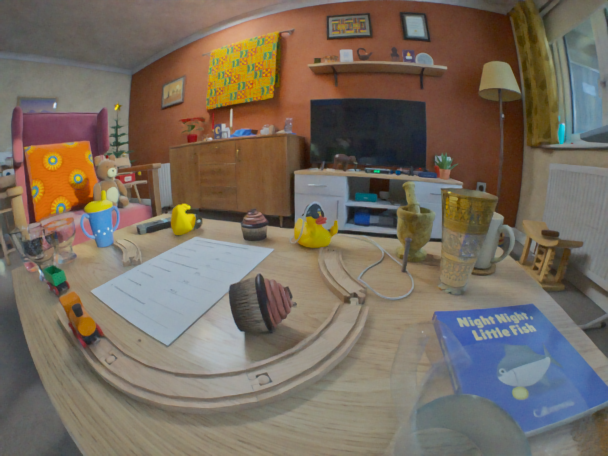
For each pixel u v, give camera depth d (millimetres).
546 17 682
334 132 1828
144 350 175
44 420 194
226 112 2342
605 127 312
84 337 139
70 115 814
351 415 130
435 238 1748
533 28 806
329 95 1970
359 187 2063
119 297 251
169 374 147
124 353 153
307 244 454
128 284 288
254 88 2089
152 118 2750
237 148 1900
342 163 1768
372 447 99
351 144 1809
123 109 2808
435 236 1578
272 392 144
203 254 425
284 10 1829
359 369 178
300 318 259
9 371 241
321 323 250
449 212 264
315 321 253
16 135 465
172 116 2610
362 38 1712
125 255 374
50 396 78
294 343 217
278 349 208
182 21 1797
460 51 1434
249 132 1992
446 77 1567
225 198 2056
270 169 1848
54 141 735
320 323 250
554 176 960
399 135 1666
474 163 1679
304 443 107
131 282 295
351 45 1766
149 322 217
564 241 678
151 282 305
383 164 1766
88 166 885
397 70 1654
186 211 2693
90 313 203
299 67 1979
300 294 311
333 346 198
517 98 1202
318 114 1830
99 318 200
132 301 249
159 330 208
